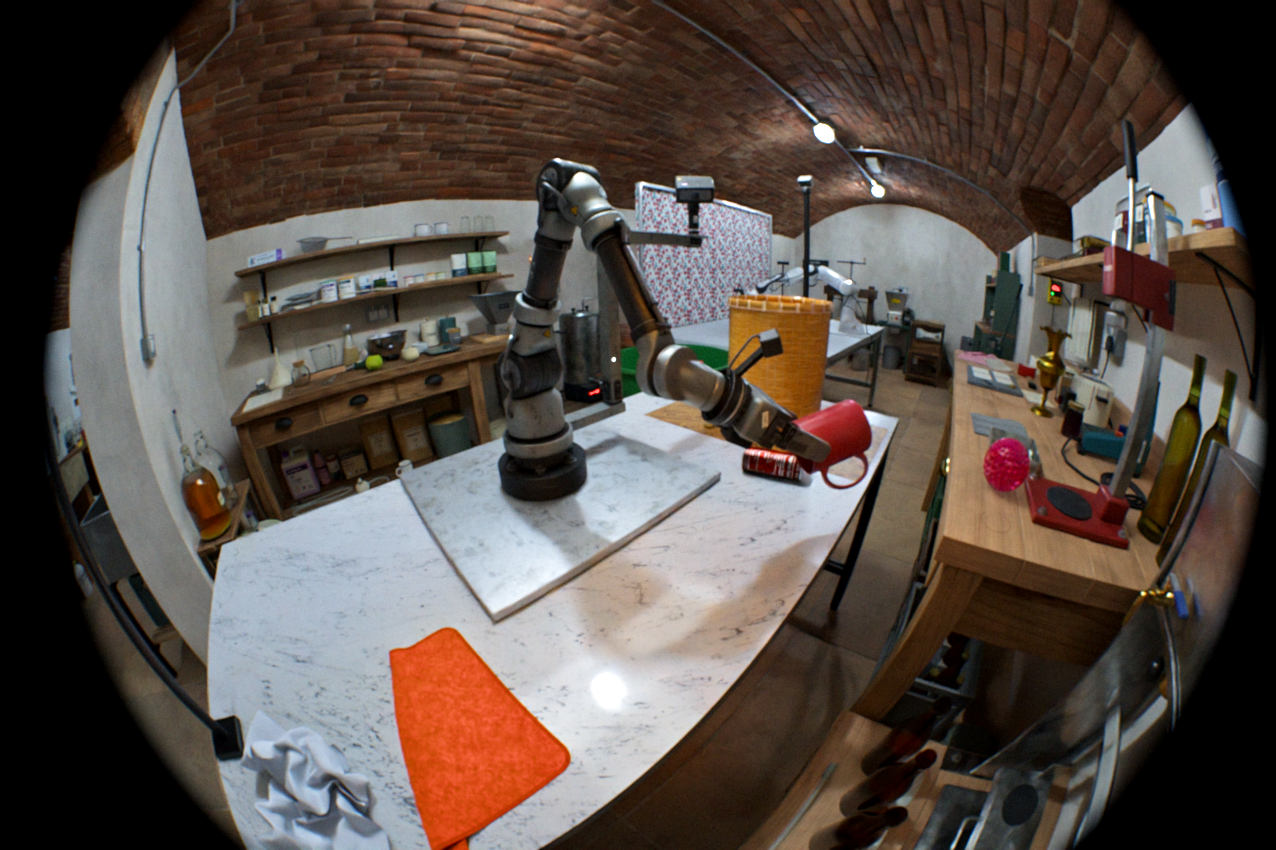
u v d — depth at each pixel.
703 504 0.652
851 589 1.316
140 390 0.342
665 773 0.696
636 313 0.423
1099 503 0.282
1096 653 0.182
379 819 0.116
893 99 1.363
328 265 1.520
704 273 2.972
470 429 2.462
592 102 1.692
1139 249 0.230
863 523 1.095
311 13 0.357
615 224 0.424
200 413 0.814
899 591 1.250
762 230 3.495
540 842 0.148
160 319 0.472
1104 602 0.181
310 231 1.375
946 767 0.303
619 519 0.590
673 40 1.216
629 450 0.822
